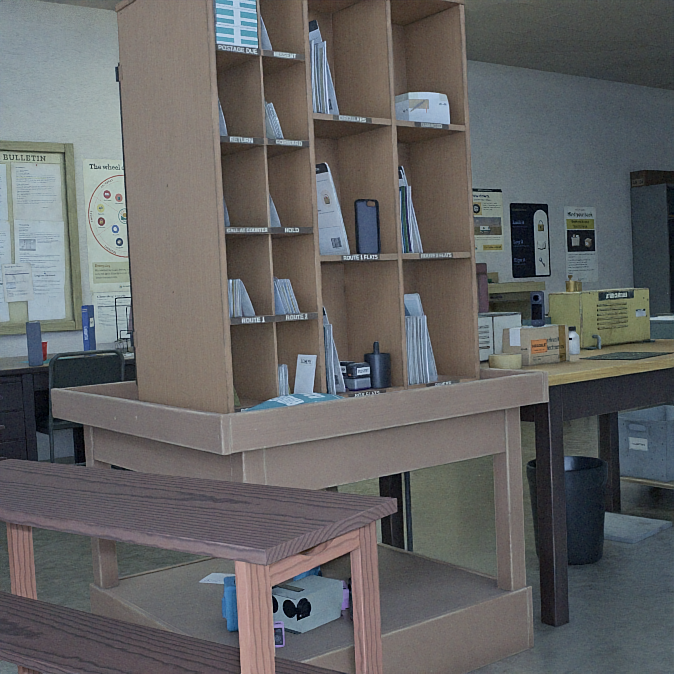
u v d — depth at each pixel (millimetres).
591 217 9368
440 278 3160
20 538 1859
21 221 6037
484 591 2864
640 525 4144
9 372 4881
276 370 2616
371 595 1398
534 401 2840
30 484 1625
